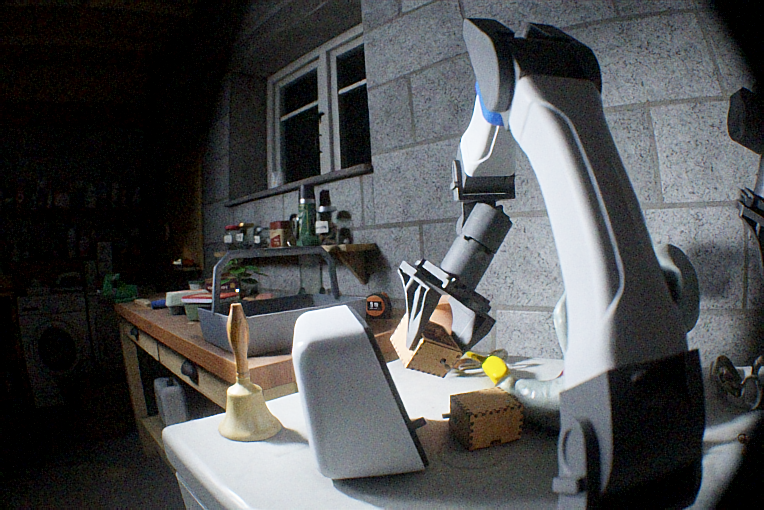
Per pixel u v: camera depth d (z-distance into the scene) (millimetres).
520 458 344
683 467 126
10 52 2074
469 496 295
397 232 1208
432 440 417
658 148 644
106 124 3041
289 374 693
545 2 783
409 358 486
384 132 1220
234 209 1944
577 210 195
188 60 2495
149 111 3239
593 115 215
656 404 136
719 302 549
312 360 323
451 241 1071
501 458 352
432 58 1063
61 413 2123
